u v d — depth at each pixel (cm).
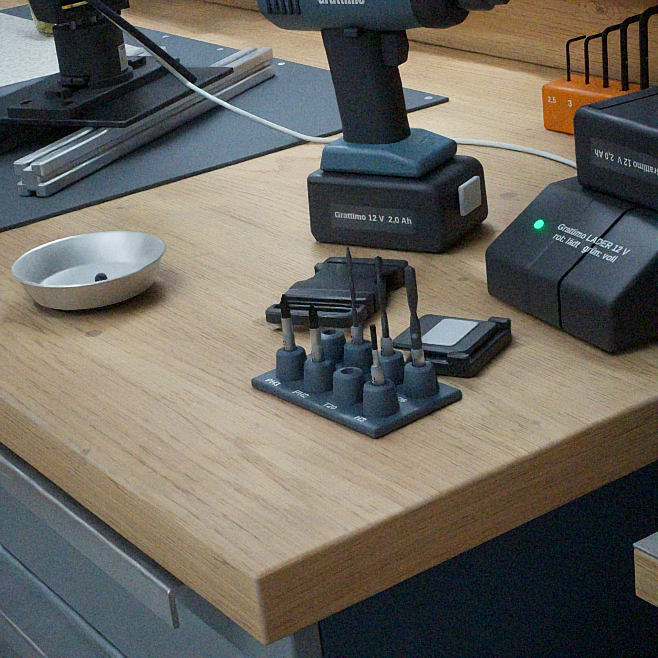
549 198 100.5
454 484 79.7
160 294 109.3
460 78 156.4
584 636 92.9
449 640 86.4
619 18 146.6
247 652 85.2
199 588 79.5
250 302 106.1
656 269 91.1
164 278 112.2
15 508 111.5
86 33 145.1
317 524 77.4
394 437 85.2
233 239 118.5
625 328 91.3
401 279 105.6
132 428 89.8
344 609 81.4
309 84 159.1
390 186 110.3
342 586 76.8
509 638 89.2
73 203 130.0
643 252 91.6
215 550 76.5
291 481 81.8
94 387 95.8
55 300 106.4
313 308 89.1
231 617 77.3
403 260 106.9
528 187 122.4
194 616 89.9
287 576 74.6
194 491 82.0
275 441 86.3
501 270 99.5
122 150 141.1
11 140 147.5
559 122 134.7
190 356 98.6
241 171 134.8
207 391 93.4
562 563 90.1
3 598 112.3
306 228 119.0
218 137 144.2
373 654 83.4
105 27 145.7
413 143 111.9
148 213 126.7
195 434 88.2
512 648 89.5
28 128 149.8
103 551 89.0
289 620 75.4
